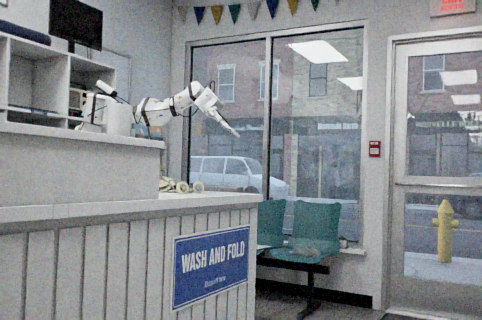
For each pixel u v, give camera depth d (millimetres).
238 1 4588
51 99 3359
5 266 1186
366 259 3901
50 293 1308
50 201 1293
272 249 3687
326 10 4145
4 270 1184
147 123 2292
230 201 2158
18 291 1220
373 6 3944
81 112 3433
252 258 2411
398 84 3903
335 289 4020
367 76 3969
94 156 1433
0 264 1174
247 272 2355
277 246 4022
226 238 2162
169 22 4932
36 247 1265
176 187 2131
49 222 1311
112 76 3714
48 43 3172
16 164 1199
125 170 1555
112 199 1504
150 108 2288
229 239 2187
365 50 3984
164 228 1771
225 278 2160
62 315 1346
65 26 3400
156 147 1675
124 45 4340
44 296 1291
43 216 1260
